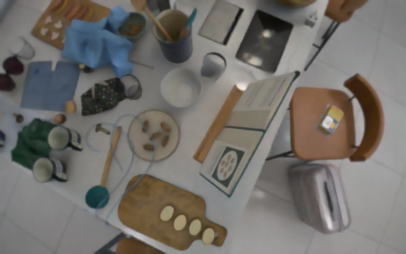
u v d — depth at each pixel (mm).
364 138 1000
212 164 716
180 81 839
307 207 1419
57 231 1648
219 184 617
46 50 878
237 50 862
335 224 1270
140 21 873
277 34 872
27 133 765
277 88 628
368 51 1853
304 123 1099
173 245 753
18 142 818
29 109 842
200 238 756
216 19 889
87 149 818
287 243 1634
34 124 757
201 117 834
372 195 1678
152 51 872
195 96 823
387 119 1765
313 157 1077
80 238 1642
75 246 1633
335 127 1055
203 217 766
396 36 1879
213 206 788
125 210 770
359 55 1847
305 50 871
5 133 828
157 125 824
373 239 1627
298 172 1485
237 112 761
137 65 864
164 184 782
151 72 860
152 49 873
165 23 779
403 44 1868
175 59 825
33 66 864
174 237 757
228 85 851
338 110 1067
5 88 794
